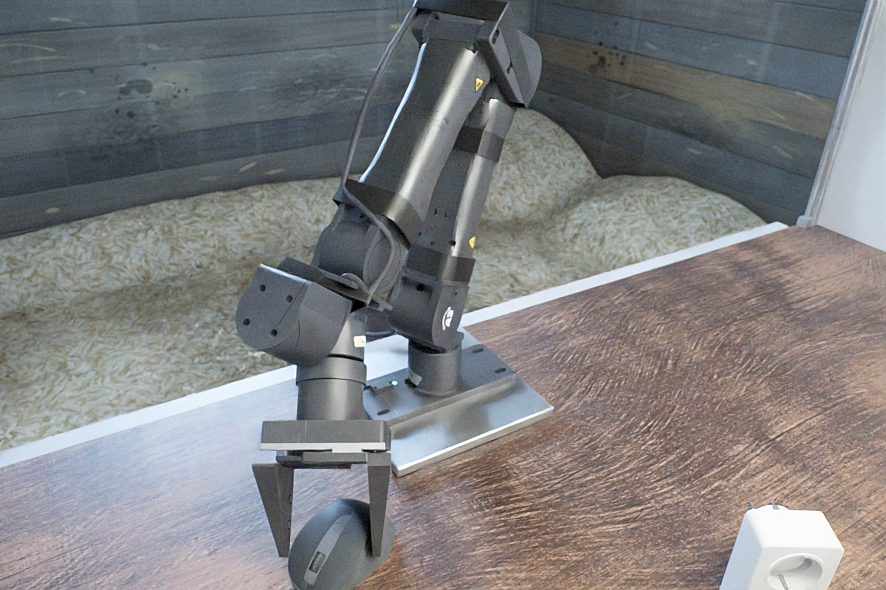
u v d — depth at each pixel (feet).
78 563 1.967
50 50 7.845
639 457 2.407
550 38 11.113
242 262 8.822
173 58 8.610
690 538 2.099
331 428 1.823
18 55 7.694
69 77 8.061
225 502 2.184
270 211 9.474
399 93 10.606
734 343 3.057
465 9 2.070
